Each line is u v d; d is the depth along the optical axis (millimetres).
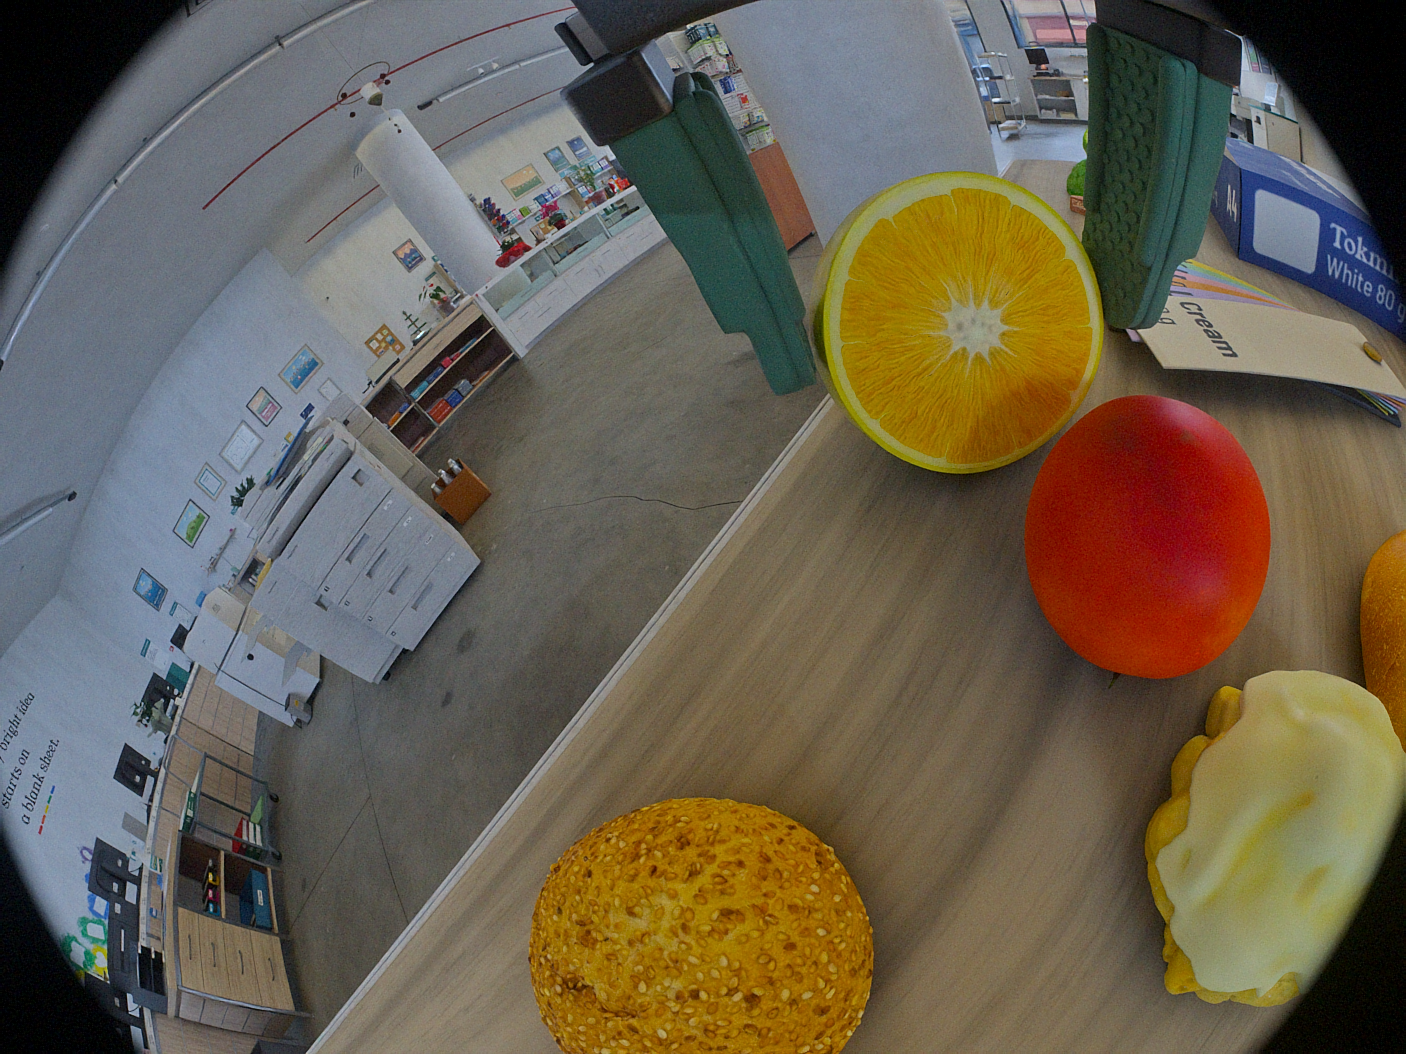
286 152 2169
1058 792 63
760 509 148
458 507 2471
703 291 72
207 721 2116
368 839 1357
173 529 3807
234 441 4342
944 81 778
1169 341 84
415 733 1604
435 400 4394
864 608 110
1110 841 50
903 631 101
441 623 1994
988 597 95
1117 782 56
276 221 3293
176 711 2011
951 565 104
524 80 4895
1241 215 68
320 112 1964
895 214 74
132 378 2313
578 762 122
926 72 760
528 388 3606
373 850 1307
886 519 122
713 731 110
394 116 3168
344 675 2311
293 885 1391
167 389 3185
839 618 112
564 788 118
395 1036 74
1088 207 57
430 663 1844
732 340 2281
